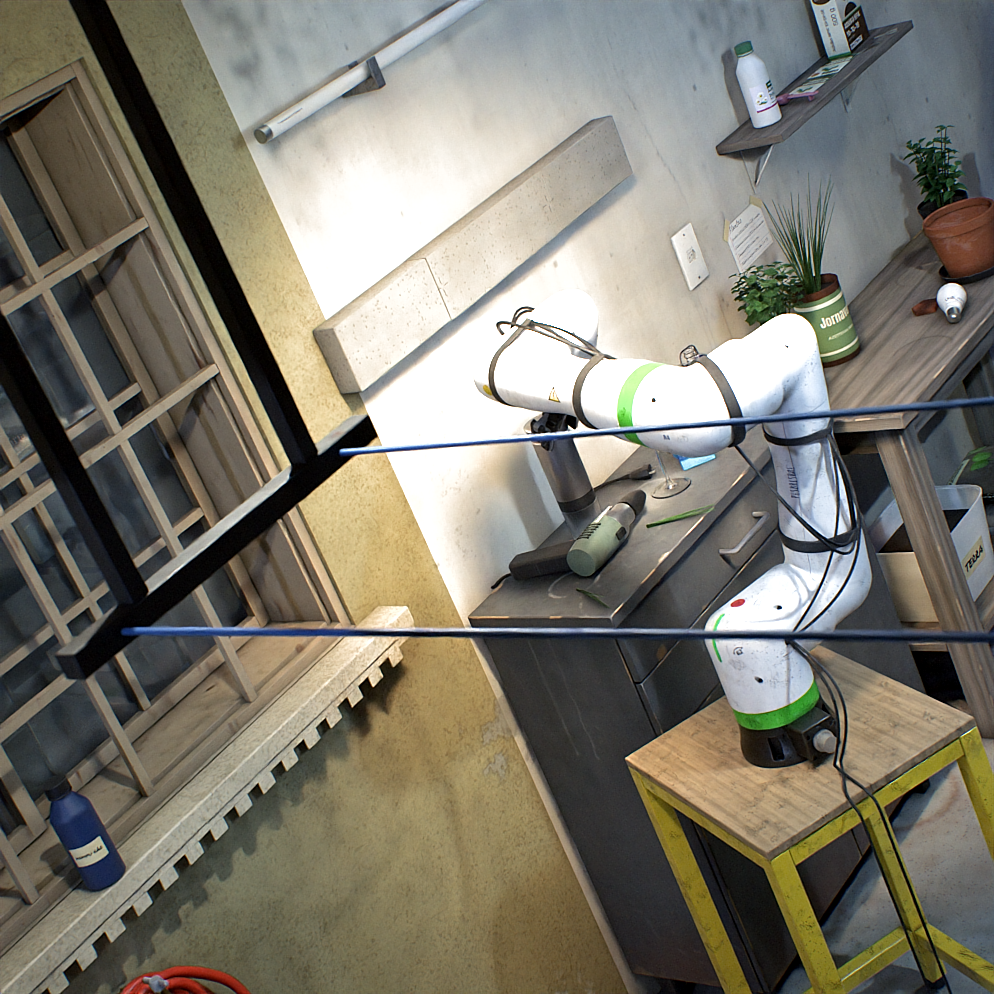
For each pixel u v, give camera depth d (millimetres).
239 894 3082
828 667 3262
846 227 4511
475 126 3568
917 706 3063
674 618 3414
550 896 3640
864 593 3100
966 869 3857
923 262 4529
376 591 3331
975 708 4184
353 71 3247
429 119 3477
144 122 1595
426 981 3386
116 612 1564
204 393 3137
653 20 3985
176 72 3053
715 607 3507
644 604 3351
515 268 3555
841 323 4150
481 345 3557
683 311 4027
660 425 1510
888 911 3831
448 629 1329
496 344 3148
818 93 4186
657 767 3185
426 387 3443
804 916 2924
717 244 4126
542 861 3627
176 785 3006
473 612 3481
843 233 4501
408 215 3427
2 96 2816
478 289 3478
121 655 3125
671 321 3995
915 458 3954
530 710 3538
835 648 3798
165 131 1610
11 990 2688
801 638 1147
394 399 3382
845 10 4361
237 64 3147
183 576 1601
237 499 3237
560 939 3656
